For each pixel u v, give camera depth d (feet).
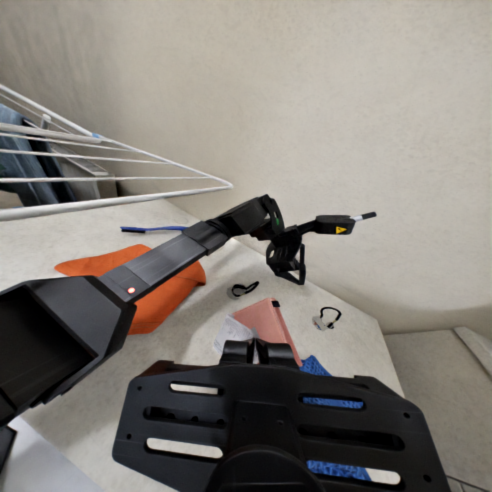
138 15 1.053
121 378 0.662
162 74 1.200
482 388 1.052
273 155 1.205
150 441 0.569
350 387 0.252
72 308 0.368
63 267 0.849
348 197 1.159
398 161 0.941
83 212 1.306
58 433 0.516
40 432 0.507
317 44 0.815
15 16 1.427
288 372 0.269
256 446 0.164
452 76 0.711
